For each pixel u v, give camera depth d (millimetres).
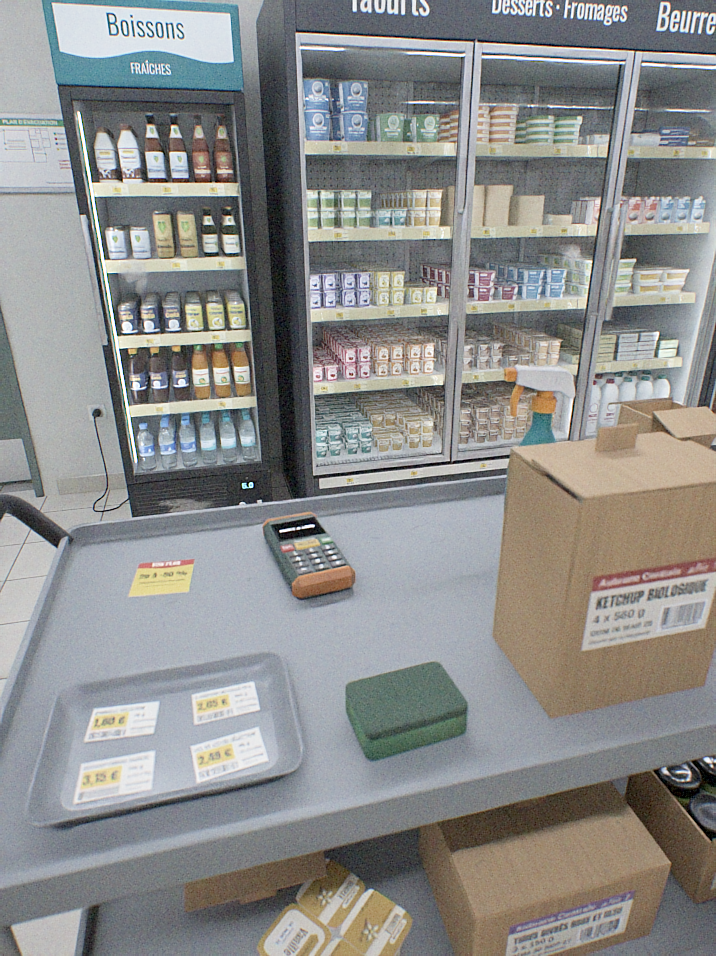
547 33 2134
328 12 1954
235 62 2077
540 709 566
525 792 491
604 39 2187
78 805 474
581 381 2710
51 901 412
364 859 807
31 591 2355
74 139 2047
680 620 545
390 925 670
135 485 2567
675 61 2276
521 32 2113
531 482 543
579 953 697
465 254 2302
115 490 3187
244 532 877
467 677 605
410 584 754
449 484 966
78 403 2997
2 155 2539
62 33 1936
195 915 745
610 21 2168
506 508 597
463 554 817
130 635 668
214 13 2010
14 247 2680
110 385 2378
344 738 537
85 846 448
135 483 2568
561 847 687
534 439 859
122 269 2235
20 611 2239
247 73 2642
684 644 560
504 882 652
